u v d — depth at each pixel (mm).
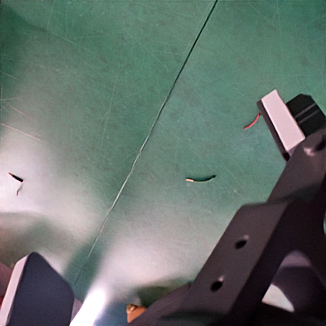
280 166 375
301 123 133
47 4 369
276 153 369
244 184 402
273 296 479
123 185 467
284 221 91
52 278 173
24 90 441
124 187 467
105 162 456
